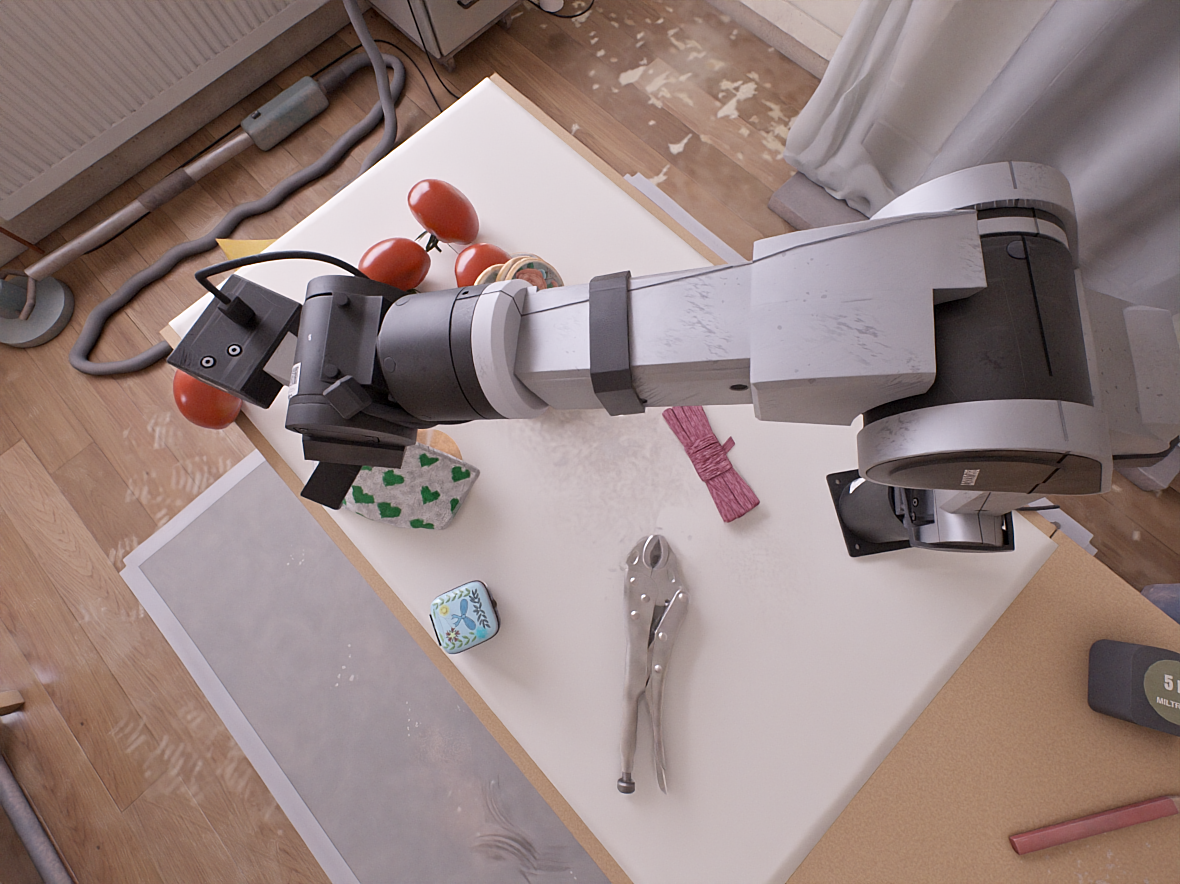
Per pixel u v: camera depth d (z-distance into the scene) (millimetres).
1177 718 415
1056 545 488
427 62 1633
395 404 217
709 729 460
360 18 1352
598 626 485
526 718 467
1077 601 476
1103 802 436
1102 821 426
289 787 1122
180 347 274
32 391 1392
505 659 481
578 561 501
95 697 1189
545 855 1072
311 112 1565
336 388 191
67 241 1510
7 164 1301
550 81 1596
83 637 1224
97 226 1408
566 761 457
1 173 1305
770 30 1565
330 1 1606
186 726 1165
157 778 1142
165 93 1415
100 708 1183
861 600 482
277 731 1153
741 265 159
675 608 470
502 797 1101
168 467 1323
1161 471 1177
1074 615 473
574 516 512
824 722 458
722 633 479
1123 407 159
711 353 154
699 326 158
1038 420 125
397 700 1158
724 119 1534
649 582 477
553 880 1060
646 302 168
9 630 1235
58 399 1383
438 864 1076
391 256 507
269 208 1497
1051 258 138
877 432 152
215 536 1270
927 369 130
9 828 1128
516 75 1607
